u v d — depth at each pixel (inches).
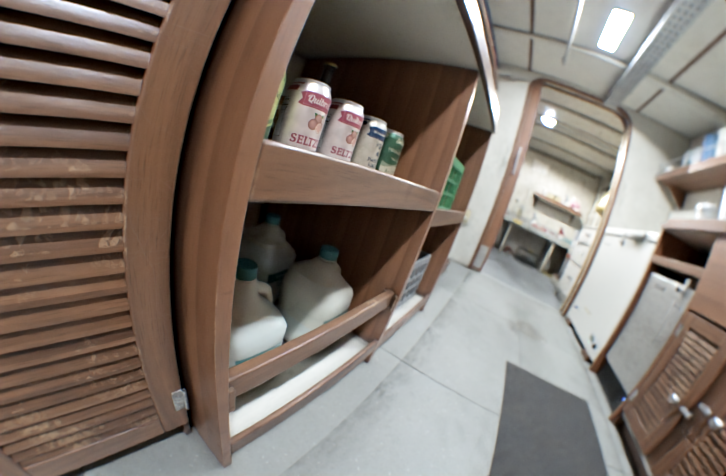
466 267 84.36
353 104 14.61
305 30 21.07
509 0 38.10
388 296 24.13
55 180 3.97
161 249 7.78
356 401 22.08
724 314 8.96
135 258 6.95
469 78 19.46
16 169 2.74
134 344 7.81
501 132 73.96
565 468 14.42
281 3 4.99
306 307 21.59
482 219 80.86
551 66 54.85
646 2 14.99
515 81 67.96
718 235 12.25
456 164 32.32
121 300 6.93
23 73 2.05
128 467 7.99
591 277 55.85
